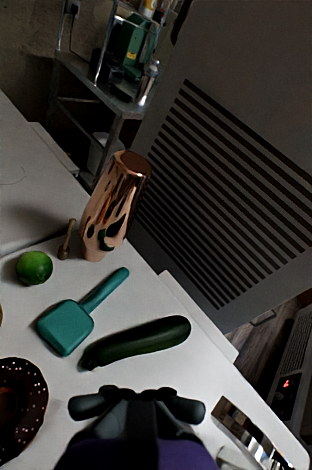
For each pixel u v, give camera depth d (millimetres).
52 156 641
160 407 160
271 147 502
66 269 444
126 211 364
